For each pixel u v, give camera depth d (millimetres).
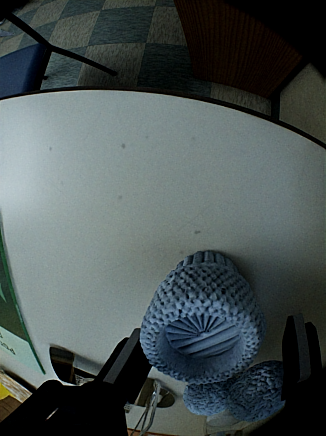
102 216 139
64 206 147
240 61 427
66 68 852
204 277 79
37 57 408
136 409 196
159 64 724
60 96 127
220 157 107
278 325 116
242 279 84
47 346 206
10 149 153
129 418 212
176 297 72
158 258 134
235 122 99
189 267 90
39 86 470
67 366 201
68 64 842
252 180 104
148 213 129
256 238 111
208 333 80
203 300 67
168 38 668
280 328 115
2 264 184
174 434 202
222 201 113
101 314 162
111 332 164
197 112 105
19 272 184
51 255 163
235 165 105
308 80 268
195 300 67
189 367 81
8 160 156
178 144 113
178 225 125
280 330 116
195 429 183
